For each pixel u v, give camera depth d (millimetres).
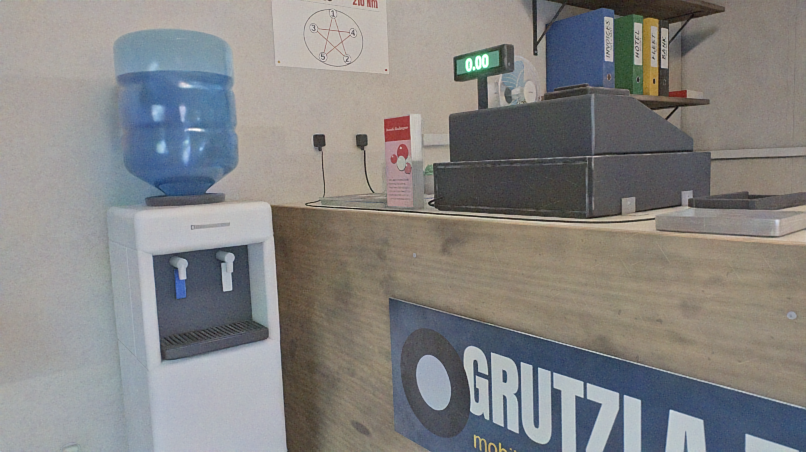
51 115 1429
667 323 769
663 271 766
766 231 692
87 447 1518
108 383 1540
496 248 1005
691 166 1152
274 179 1788
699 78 3087
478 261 1044
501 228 991
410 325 1212
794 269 644
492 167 1142
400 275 1237
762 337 677
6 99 1373
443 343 1131
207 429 1339
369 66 1968
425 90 2120
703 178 1183
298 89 1820
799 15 2700
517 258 969
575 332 888
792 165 2780
